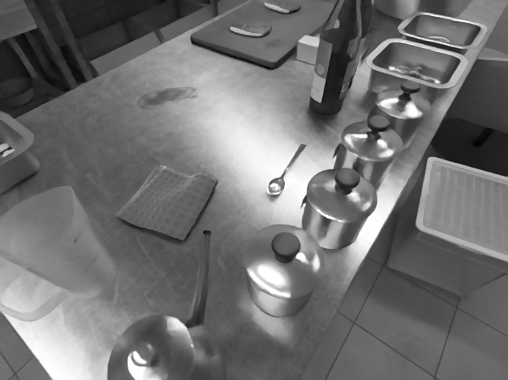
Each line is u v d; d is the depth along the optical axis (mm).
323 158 518
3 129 533
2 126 528
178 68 729
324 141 546
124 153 539
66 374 319
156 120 599
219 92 657
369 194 367
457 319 1137
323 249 406
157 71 722
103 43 2133
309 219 389
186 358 216
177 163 519
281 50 737
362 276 1254
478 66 1206
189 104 631
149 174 504
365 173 433
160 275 388
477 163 1638
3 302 371
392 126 484
